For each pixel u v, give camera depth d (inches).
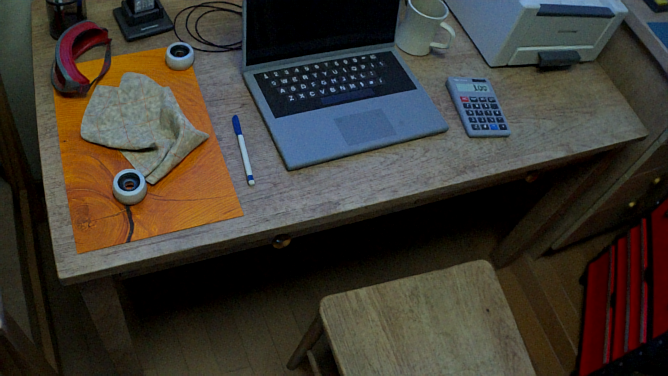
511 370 44.86
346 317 44.46
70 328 55.60
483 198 77.71
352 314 44.71
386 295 46.27
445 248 71.83
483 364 44.66
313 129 38.43
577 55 48.55
